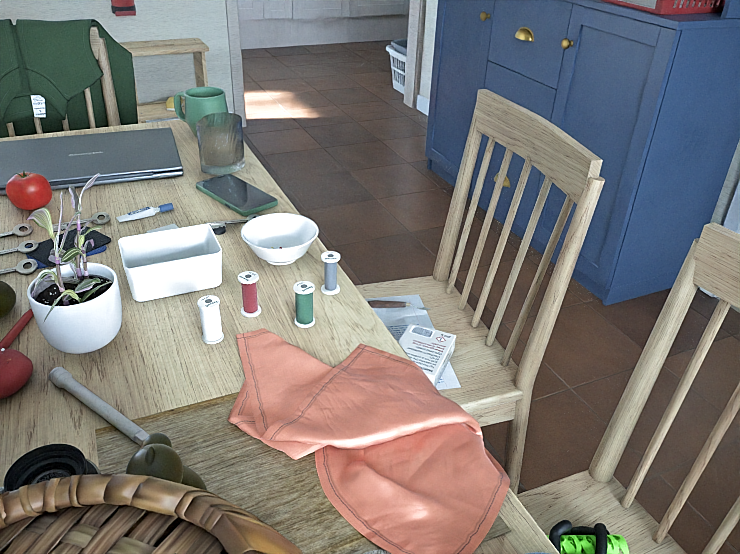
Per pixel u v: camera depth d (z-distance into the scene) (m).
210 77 3.352
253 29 5.095
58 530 0.286
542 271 1.066
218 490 0.555
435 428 0.626
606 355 1.930
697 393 1.798
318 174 3.024
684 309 0.803
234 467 0.577
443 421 0.619
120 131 1.255
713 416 1.719
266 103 3.937
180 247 0.860
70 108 1.662
